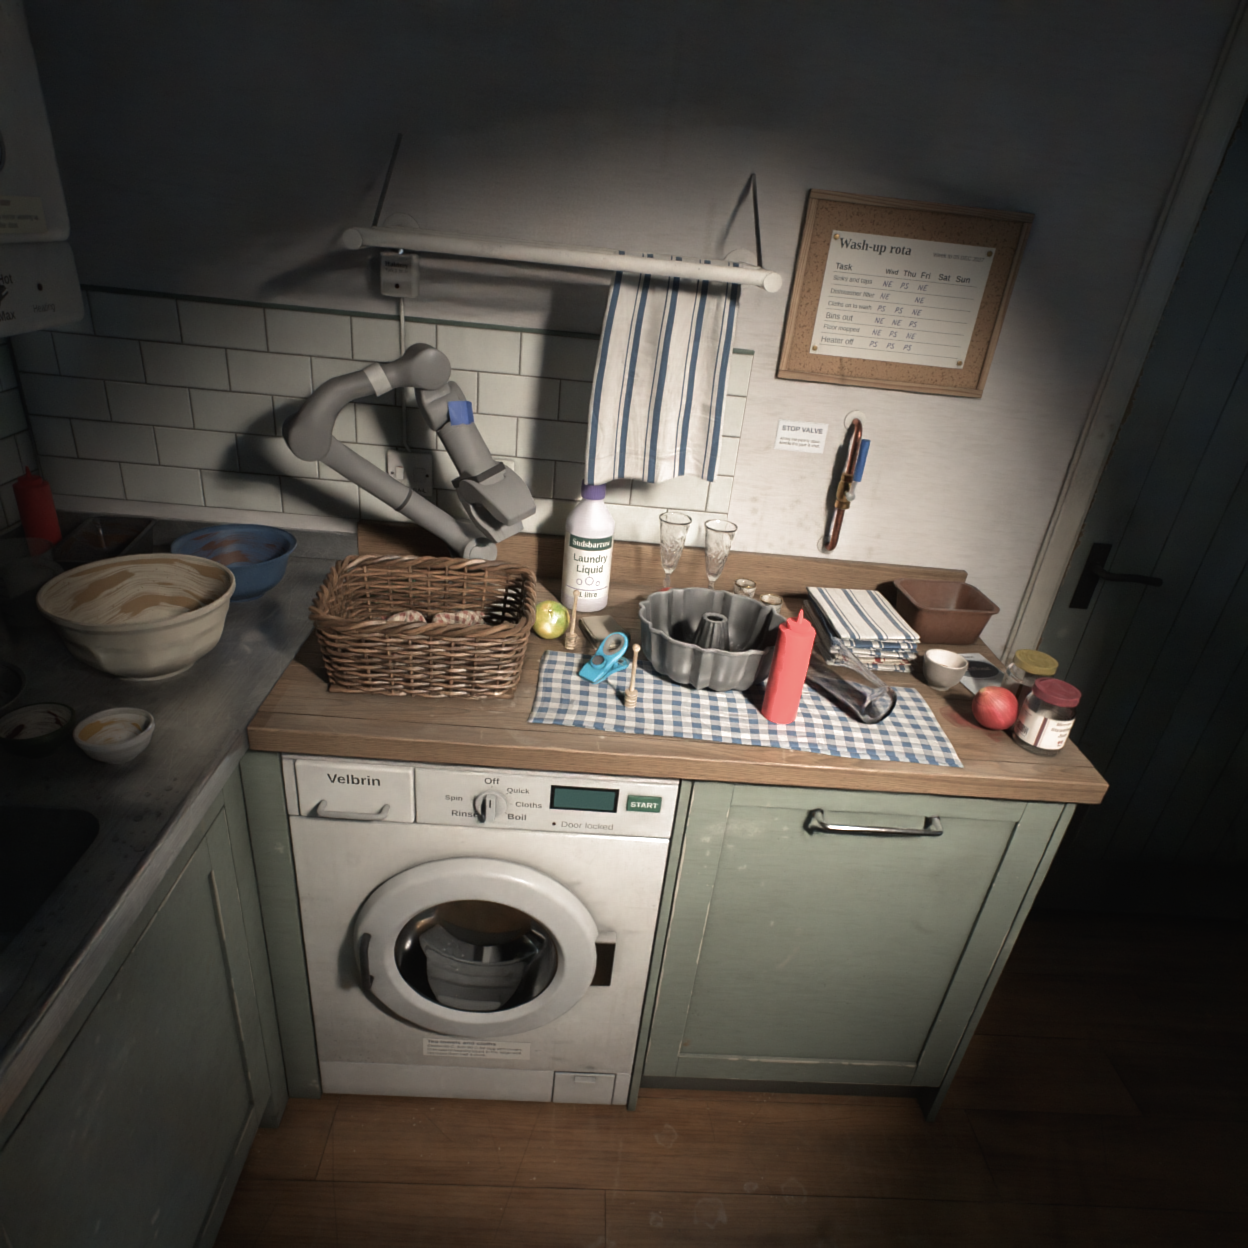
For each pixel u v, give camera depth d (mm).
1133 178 1414
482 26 1293
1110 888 2198
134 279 1449
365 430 1573
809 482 1652
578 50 1310
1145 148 1393
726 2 1286
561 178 1393
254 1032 1361
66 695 1172
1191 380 1578
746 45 1312
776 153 1383
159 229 1414
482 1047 1522
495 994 1479
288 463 1599
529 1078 1575
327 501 1637
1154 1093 1775
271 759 1209
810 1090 1687
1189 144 1382
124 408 1543
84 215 1402
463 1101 1608
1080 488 1650
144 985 989
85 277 1446
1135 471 1659
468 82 1326
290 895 1335
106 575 1283
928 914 1400
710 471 1393
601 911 1367
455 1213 1429
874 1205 1510
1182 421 1615
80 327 1475
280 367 1516
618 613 1594
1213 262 1481
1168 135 1386
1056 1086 1766
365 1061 1534
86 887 866
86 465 1591
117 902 849
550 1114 1602
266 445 1582
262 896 1335
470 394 1547
